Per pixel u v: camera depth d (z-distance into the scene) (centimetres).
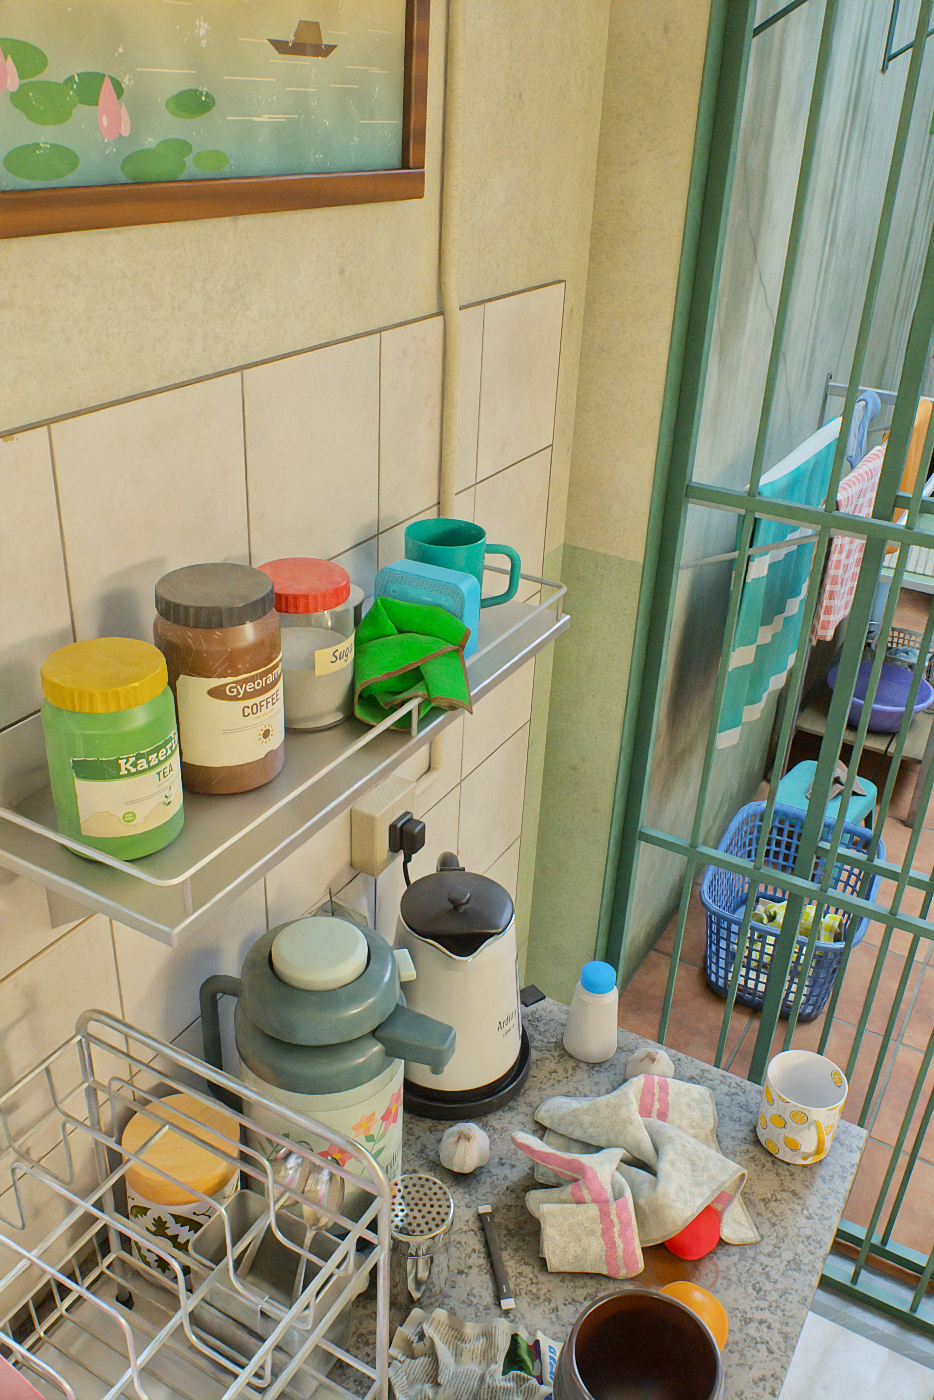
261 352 95.6
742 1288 107.5
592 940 189.3
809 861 179.7
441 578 100.5
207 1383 96.1
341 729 95.3
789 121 200.1
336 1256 71.5
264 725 84.9
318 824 84.5
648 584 161.2
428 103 106.4
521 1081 126.9
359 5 93.0
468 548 107.9
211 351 90.4
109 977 99.1
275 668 84.3
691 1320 87.9
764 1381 99.8
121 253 79.9
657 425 149.1
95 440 81.4
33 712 83.4
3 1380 56.6
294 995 96.4
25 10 67.4
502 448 136.5
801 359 251.6
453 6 104.1
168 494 89.3
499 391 132.0
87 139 73.8
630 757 176.3
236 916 113.9
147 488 87.2
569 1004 197.6
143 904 74.7
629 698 167.8
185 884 72.9
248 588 82.1
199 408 89.7
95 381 81.0
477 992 118.4
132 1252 106.5
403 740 94.2
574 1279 107.7
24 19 67.5
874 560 156.3
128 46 74.5
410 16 98.3
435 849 151.0
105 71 73.5
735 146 137.0
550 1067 130.8
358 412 108.7
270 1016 96.1
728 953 254.0
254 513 99.2
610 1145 117.1
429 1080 122.7
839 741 169.3
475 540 113.3
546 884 189.5
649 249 140.7
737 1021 257.2
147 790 76.7
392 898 143.7
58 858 78.5
